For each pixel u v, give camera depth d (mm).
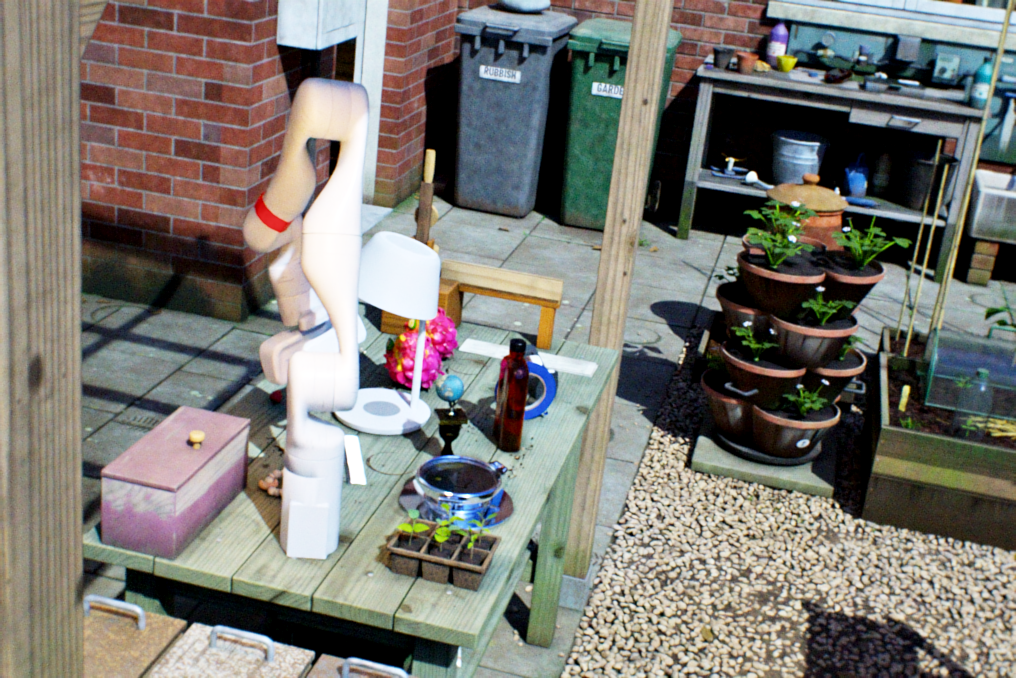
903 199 6614
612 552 3788
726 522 4017
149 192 5000
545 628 3291
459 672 2779
